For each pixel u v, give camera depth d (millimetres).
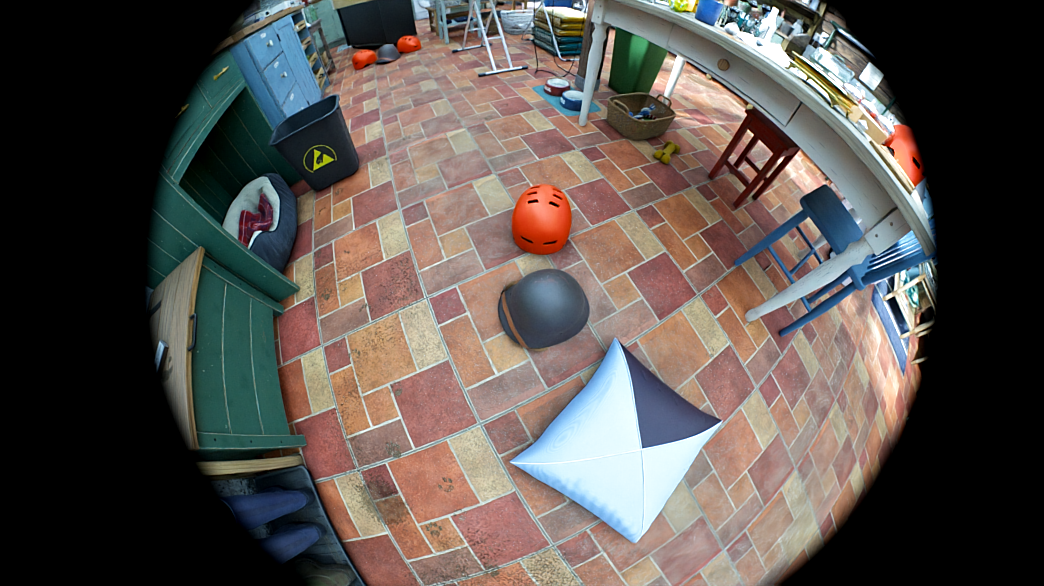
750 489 583
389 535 490
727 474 622
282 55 788
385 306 840
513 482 623
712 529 528
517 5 3512
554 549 522
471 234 996
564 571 482
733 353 829
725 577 412
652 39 713
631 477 535
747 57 442
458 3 2106
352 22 1936
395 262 921
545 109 1452
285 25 768
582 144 1299
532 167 1187
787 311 922
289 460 494
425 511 550
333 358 735
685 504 583
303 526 389
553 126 1365
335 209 1027
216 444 253
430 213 1033
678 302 916
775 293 963
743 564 428
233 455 358
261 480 458
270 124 785
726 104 1890
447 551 493
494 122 1357
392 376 736
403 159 1188
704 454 663
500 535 537
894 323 910
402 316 830
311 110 874
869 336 868
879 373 752
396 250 945
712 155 1395
